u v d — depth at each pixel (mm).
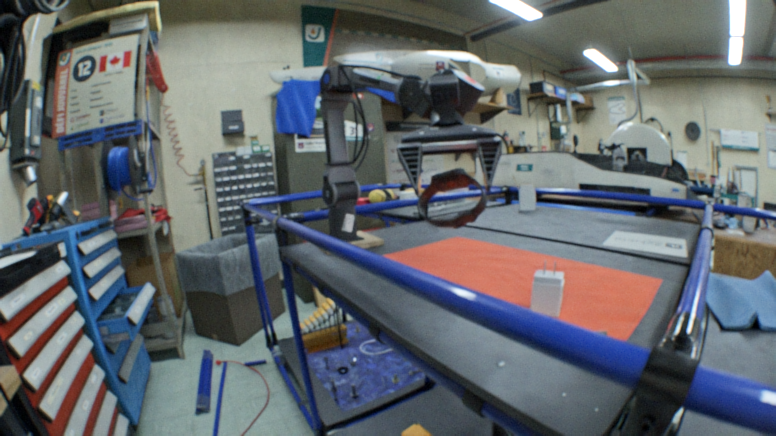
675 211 1323
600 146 1636
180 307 2273
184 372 1626
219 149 2623
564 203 1888
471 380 260
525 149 4788
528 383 241
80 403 633
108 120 1363
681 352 118
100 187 1405
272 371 1698
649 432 113
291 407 1386
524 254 613
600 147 1639
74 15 1293
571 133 5653
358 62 3171
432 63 2842
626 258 504
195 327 2102
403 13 3338
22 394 349
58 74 1091
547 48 4820
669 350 124
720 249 775
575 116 5724
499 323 228
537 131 4961
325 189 790
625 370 137
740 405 63
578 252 584
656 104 4246
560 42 4427
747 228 713
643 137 1530
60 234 845
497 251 654
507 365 273
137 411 1114
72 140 1246
